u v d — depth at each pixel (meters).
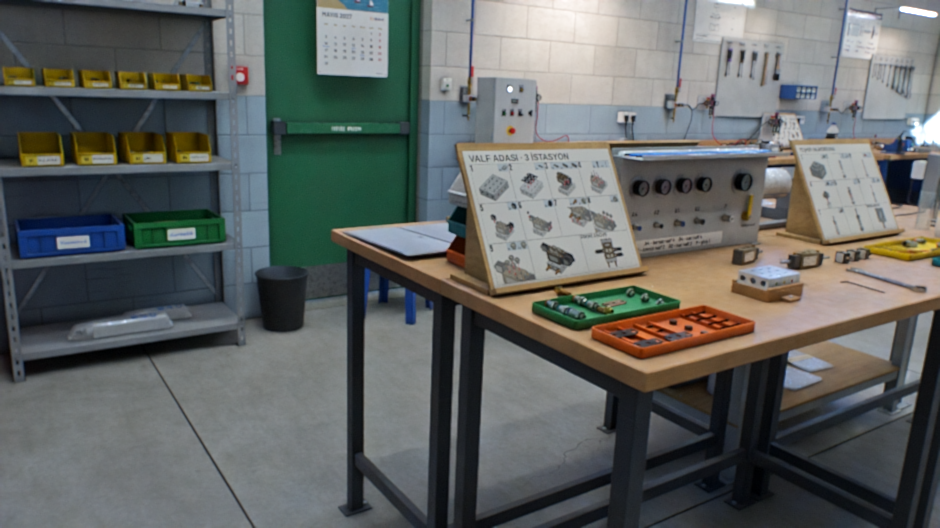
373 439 2.689
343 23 3.901
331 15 3.855
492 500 2.324
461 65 4.371
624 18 5.013
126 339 3.265
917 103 7.504
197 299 3.795
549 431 2.809
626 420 1.189
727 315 1.357
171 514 2.181
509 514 1.934
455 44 4.317
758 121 6.096
